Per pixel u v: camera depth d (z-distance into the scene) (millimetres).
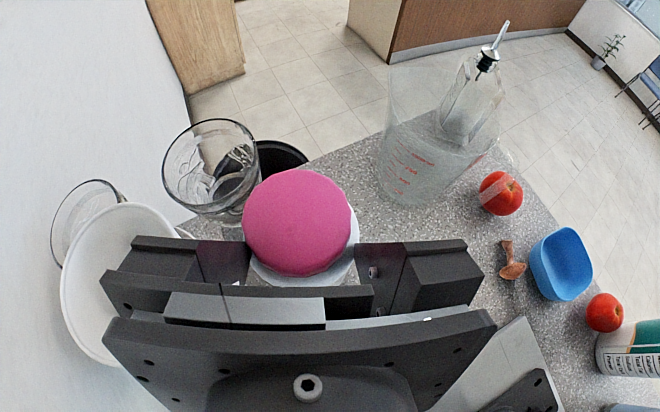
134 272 57
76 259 96
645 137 2346
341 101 1634
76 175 221
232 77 1596
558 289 319
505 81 2086
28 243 117
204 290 57
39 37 170
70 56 246
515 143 1734
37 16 162
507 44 2467
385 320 65
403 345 54
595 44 2890
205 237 288
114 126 371
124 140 402
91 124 287
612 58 2763
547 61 2511
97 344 82
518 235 361
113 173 322
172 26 1058
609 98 2522
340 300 65
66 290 85
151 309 54
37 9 161
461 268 85
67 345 114
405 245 91
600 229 1521
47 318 108
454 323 60
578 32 3026
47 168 169
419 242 93
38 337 91
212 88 1536
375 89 1735
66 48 236
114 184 315
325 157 370
